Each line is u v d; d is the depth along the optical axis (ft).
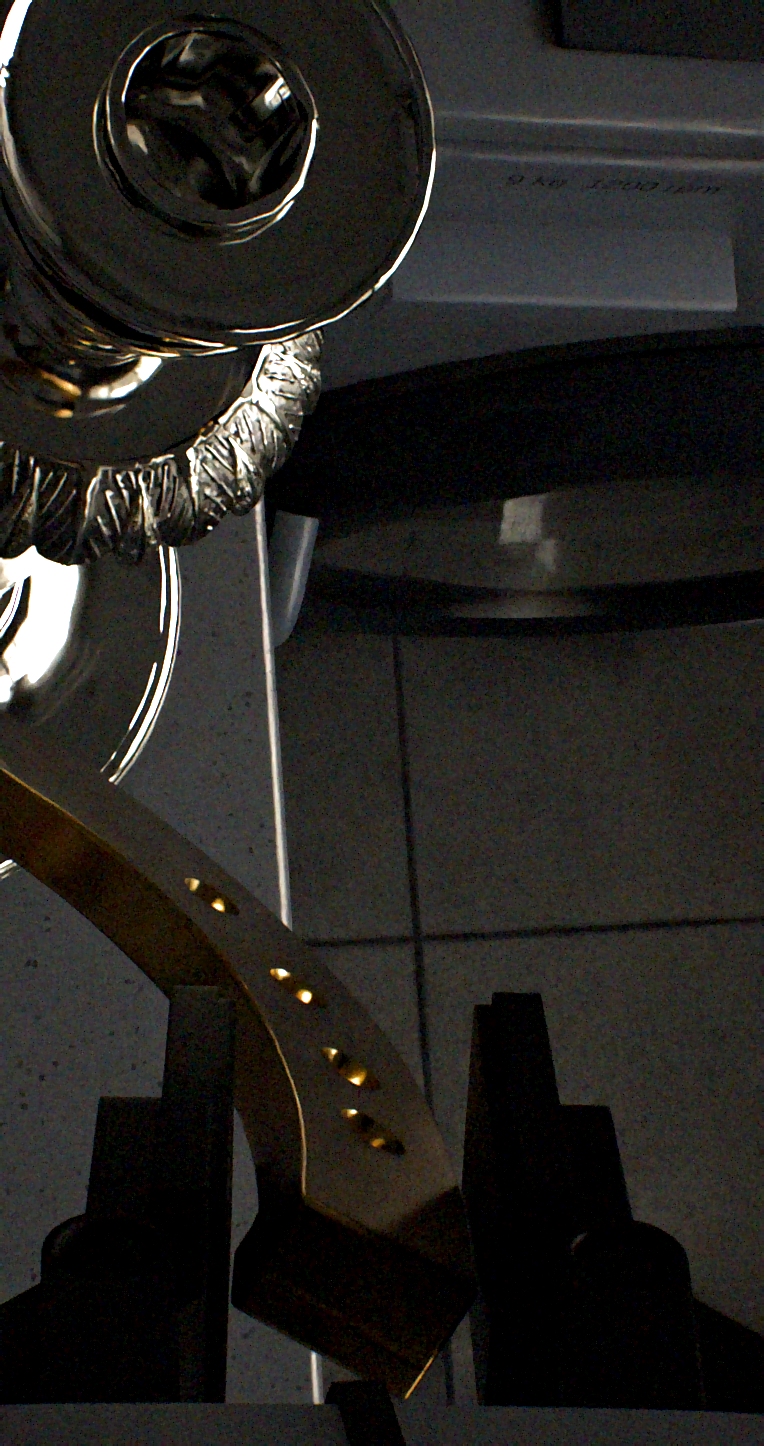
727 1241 5.359
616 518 4.493
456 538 4.538
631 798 5.420
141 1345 0.730
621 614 4.479
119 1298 0.749
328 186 1.060
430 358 3.223
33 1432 0.660
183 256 1.035
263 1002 1.000
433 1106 5.183
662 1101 5.352
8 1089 1.954
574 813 5.372
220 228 1.042
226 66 1.070
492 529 4.493
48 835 1.082
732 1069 5.415
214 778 2.041
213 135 1.128
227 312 1.036
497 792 5.320
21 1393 0.736
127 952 1.059
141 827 1.131
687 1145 5.358
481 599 4.390
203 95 1.102
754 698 5.549
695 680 5.507
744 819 5.503
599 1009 5.332
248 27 1.044
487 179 2.526
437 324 3.072
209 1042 0.863
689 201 2.639
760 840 5.509
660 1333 0.746
